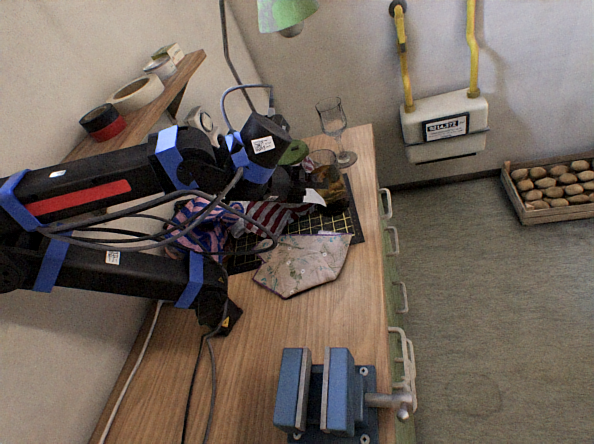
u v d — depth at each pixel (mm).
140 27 788
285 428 378
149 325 660
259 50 1405
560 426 999
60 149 558
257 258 686
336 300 560
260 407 481
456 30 1261
